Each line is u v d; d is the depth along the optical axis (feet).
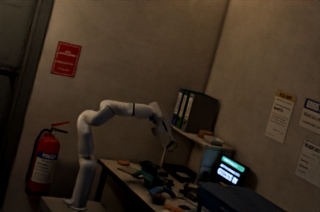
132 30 14.699
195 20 15.443
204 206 11.195
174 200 12.993
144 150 15.436
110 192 15.206
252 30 14.677
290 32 13.438
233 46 15.235
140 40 14.843
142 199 12.470
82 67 14.285
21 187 14.124
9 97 13.988
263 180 13.227
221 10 15.740
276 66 13.621
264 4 14.469
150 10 14.822
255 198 11.409
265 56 14.037
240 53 14.915
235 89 14.795
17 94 13.710
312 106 12.358
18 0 13.675
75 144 14.549
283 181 12.673
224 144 14.625
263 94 13.821
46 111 14.074
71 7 13.907
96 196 14.683
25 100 13.763
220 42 15.782
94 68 14.426
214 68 15.781
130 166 14.815
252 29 14.685
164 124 13.676
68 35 13.992
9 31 13.722
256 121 13.845
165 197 13.031
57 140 13.894
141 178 13.706
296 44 13.184
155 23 14.946
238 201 10.861
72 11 13.934
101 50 14.426
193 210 12.654
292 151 12.619
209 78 15.891
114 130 14.953
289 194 12.441
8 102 13.998
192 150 15.784
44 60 13.839
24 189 14.166
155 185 13.286
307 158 12.184
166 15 15.044
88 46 14.260
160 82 15.300
